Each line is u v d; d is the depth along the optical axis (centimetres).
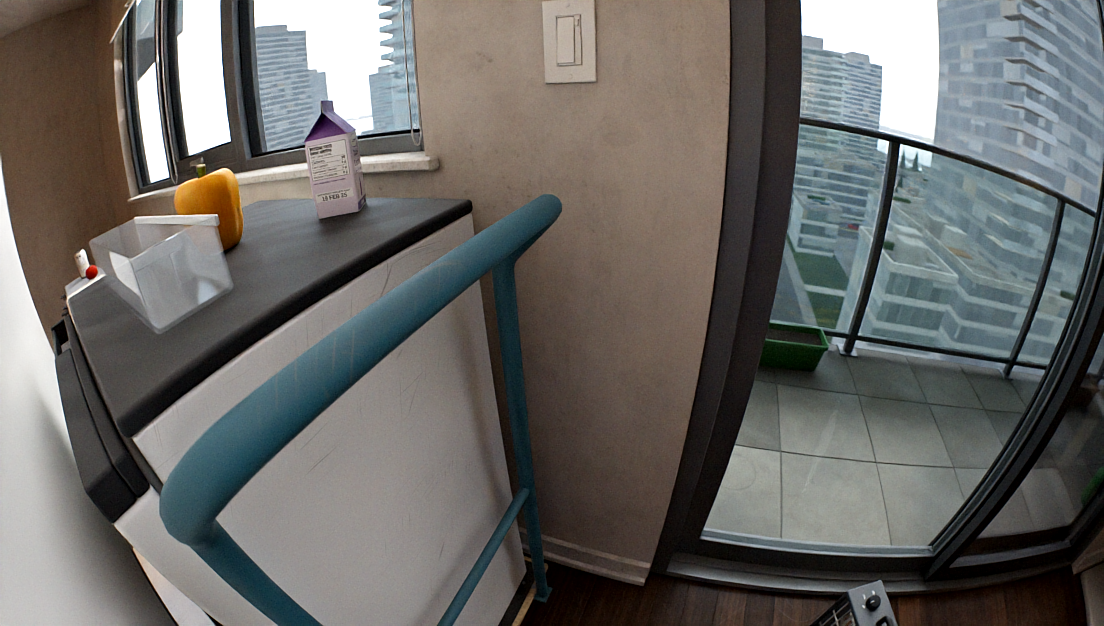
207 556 14.1
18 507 6.4
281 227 42.5
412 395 40.7
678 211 52.3
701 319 57.7
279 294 25.9
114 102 113.1
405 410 39.8
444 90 56.1
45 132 95.8
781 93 48.1
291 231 40.4
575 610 87.6
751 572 89.6
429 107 58.3
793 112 48.6
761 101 43.8
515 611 77.0
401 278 37.0
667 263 56.0
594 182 54.8
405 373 39.2
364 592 34.0
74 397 16.3
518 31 48.5
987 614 47.7
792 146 50.8
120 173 135.7
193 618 51.2
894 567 75.2
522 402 53.5
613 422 72.6
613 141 51.3
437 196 65.0
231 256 34.8
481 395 54.9
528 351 72.3
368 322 17.7
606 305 62.6
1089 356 30.3
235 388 21.6
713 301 58.1
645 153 50.5
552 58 48.3
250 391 22.8
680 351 61.3
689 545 96.8
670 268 56.2
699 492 86.4
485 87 53.8
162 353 19.0
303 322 27.0
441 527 48.2
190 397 18.3
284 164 83.8
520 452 57.5
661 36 42.9
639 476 76.7
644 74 45.9
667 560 91.0
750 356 67.6
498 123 55.7
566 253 61.2
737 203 50.8
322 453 29.4
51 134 101.2
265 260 32.6
